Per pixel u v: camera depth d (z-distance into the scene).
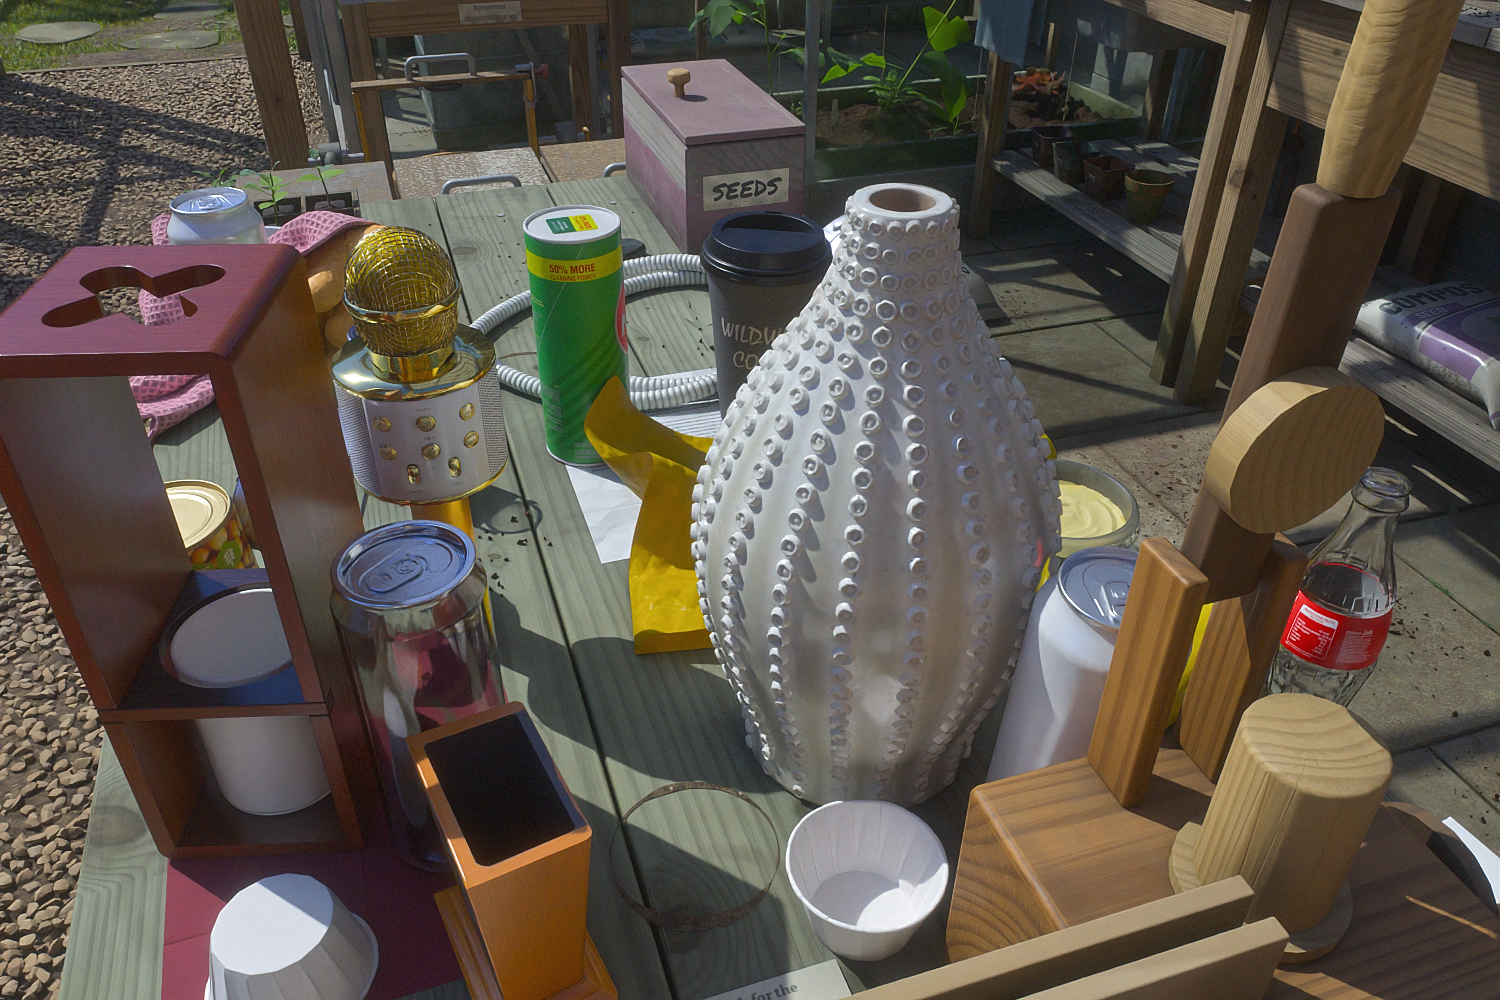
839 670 0.499
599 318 0.792
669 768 0.616
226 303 0.443
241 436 0.431
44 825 1.529
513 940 0.455
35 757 1.627
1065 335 2.719
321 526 0.511
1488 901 0.419
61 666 1.780
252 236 0.836
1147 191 2.623
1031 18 2.665
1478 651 1.817
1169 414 2.417
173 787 0.559
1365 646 0.561
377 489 0.610
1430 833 0.435
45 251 3.113
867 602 0.480
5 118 4.082
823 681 0.509
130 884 0.553
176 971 0.515
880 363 0.468
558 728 0.639
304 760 0.564
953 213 0.459
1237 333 2.386
